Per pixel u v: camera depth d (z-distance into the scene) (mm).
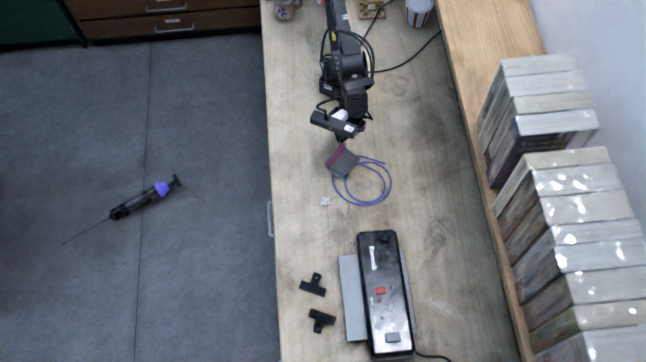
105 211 2646
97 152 2791
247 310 2426
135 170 2742
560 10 1097
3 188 2709
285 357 1485
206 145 2799
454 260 1597
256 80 2974
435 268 1587
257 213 2630
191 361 2334
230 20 2950
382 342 1422
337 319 1527
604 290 733
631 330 710
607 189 798
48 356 2352
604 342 703
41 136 2838
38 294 2472
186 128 2846
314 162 1746
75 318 2422
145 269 2516
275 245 1627
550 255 774
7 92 2963
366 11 1984
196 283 2483
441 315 1528
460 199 1682
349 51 1419
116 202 2666
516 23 1183
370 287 1486
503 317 1523
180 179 2716
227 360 2334
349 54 1416
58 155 2786
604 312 720
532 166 816
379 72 1897
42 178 2730
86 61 3047
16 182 2722
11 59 3061
